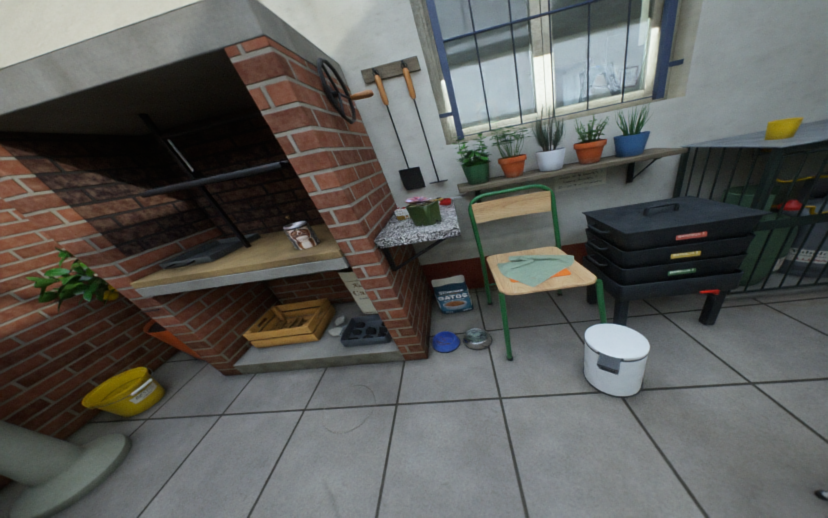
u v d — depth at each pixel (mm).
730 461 692
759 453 696
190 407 1243
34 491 916
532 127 1193
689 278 959
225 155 1234
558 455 779
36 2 657
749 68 1041
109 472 999
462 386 1062
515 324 1341
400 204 1432
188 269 1056
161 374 1529
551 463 764
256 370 1357
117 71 645
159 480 944
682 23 1033
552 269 1046
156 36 603
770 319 1074
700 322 1126
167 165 1274
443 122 1283
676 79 1119
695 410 819
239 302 1475
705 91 1089
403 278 1178
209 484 897
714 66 1042
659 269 948
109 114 868
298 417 1076
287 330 1346
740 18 962
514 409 933
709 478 670
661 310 1236
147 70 642
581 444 794
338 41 1053
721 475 671
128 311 1528
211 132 1180
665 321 1171
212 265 1041
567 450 786
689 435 762
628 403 877
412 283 1312
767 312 1109
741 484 649
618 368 776
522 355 1149
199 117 1108
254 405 1180
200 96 877
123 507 881
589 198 1364
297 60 716
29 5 661
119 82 669
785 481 639
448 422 936
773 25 968
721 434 750
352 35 1040
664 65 1070
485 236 1518
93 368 1341
